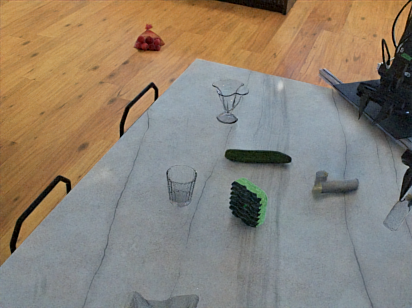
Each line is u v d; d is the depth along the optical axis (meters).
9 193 2.734
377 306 1.191
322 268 1.280
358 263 1.301
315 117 1.874
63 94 3.619
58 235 1.302
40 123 3.302
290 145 1.714
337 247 1.343
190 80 2.030
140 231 1.338
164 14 4.995
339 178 1.587
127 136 1.685
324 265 1.288
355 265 1.295
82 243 1.287
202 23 4.875
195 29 4.742
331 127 1.826
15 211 2.626
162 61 4.152
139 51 4.274
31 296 1.140
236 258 1.287
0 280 1.167
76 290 1.166
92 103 3.548
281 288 1.219
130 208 1.407
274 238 1.355
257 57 4.349
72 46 4.268
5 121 3.291
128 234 1.326
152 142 1.668
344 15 5.391
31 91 3.623
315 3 5.624
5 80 3.726
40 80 3.761
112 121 3.383
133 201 1.431
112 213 1.385
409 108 1.881
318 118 1.870
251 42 4.597
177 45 4.424
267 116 1.853
